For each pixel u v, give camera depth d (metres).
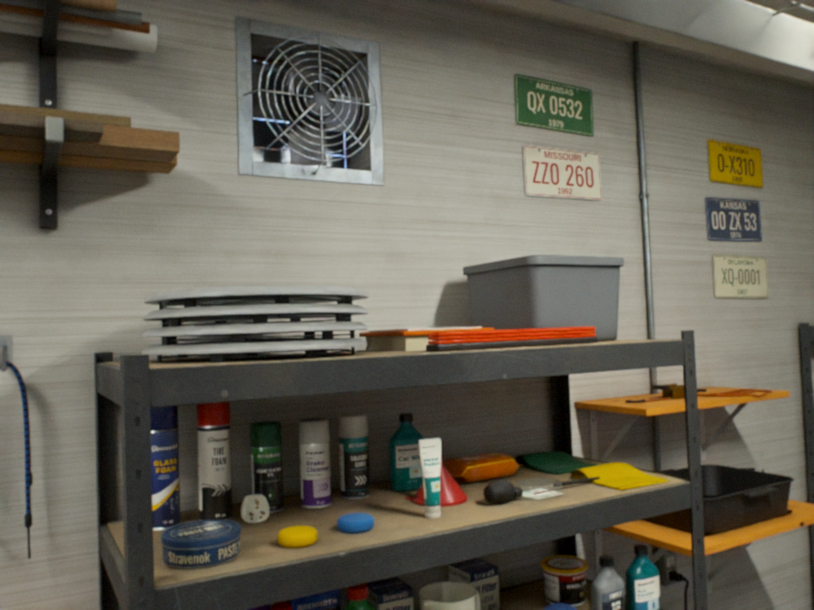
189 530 1.148
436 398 1.799
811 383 2.510
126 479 0.988
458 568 1.704
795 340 2.564
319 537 1.235
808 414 2.520
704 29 0.720
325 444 1.464
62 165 1.360
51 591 1.349
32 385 1.355
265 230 1.604
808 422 2.520
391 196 1.769
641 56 2.249
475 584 1.670
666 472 2.085
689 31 0.708
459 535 1.254
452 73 1.883
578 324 1.608
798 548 2.505
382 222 1.752
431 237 1.820
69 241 1.402
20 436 1.340
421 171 1.817
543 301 1.558
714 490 2.148
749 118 2.508
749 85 2.520
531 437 1.941
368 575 1.163
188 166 1.527
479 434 1.857
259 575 1.075
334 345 1.196
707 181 2.372
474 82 1.917
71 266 1.401
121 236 1.451
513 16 1.999
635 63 2.208
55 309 1.383
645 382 2.170
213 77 1.565
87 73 1.436
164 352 1.159
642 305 2.183
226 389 1.067
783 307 2.540
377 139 1.756
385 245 1.753
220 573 1.061
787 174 2.601
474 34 1.927
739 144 2.465
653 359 1.521
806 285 2.618
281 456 1.448
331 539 1.220
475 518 1.324
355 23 1.748
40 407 1.359
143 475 1.000
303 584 1.108
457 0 1.898
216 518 1.354
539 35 2.042
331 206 1.687
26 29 1.318
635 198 2.196
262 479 1.418
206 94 1.555
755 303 2.460
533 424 1.947
